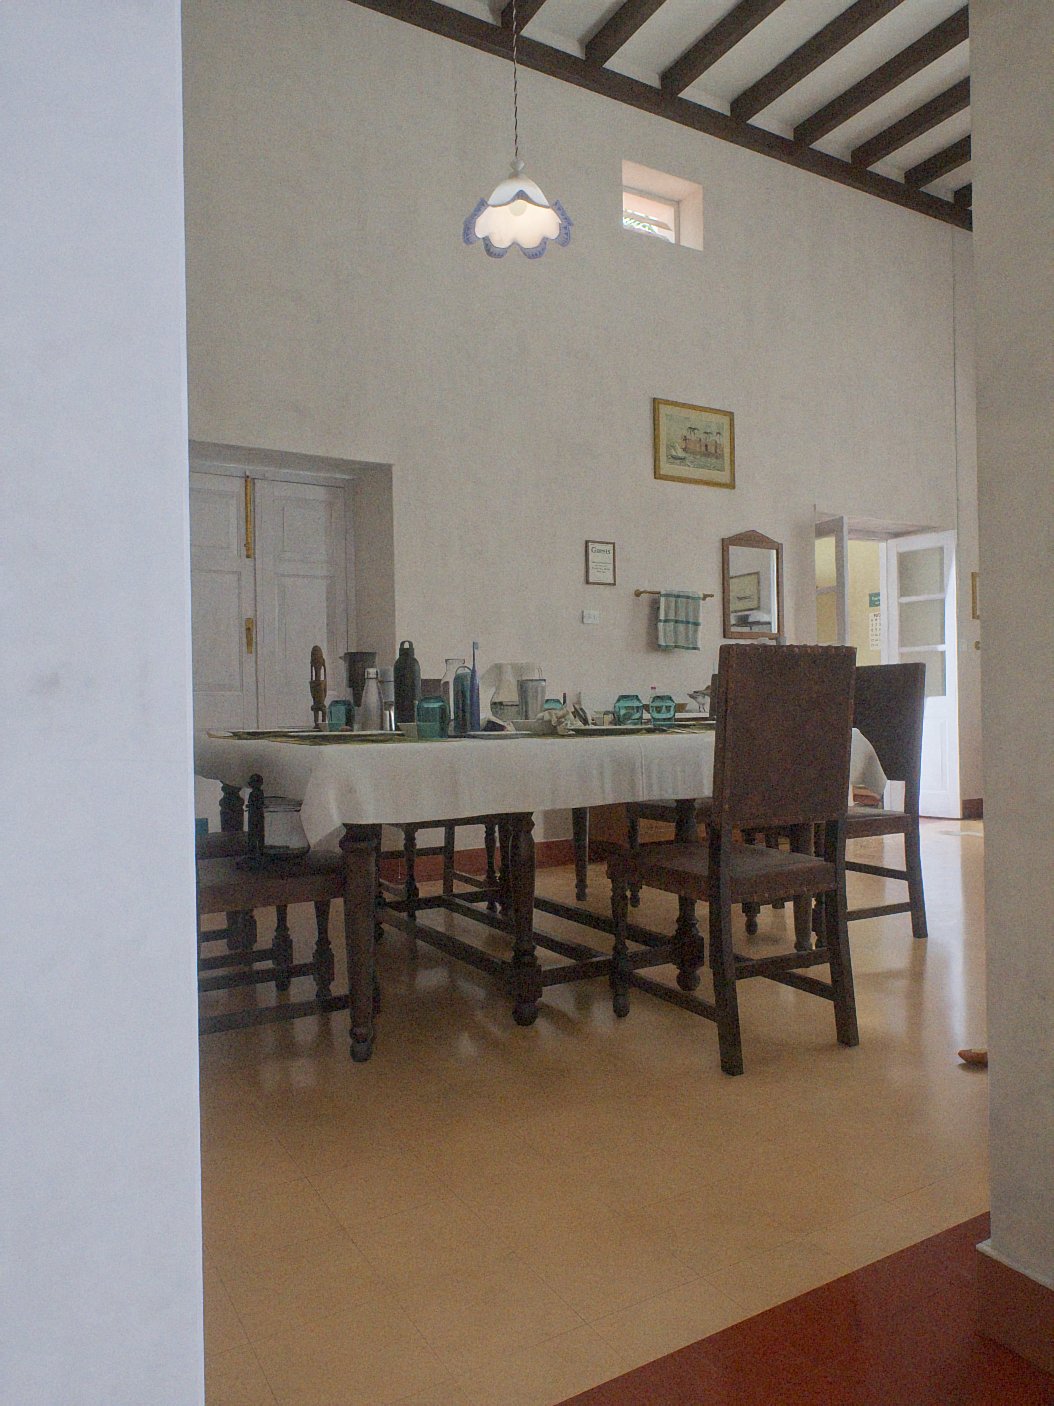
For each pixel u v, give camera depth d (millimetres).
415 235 4900
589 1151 1816
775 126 6176
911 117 6110
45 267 226
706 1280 1402
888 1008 2630
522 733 2504
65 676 227
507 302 5167
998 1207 1264
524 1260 1461
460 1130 1916
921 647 6942
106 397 233
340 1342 1279
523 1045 2392
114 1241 232
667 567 5698
